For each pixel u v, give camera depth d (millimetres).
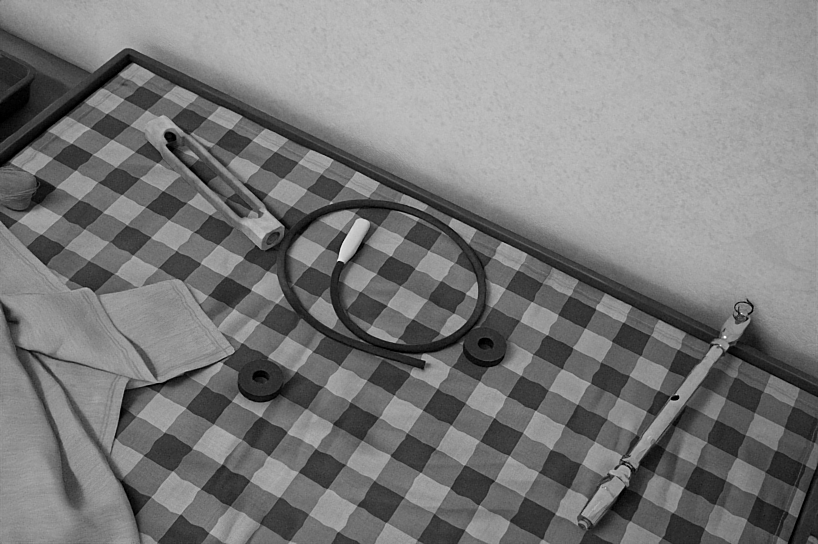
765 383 871
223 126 986
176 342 824
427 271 904
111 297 831
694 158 824
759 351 879
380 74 924
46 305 801
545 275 917
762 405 856
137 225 898
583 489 788
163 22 1014
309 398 809
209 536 729
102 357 791
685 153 825
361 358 839
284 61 970
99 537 713
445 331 866
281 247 893
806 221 810
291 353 834
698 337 893
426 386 829
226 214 900
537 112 869
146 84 1009
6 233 874
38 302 802
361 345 839
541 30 820
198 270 875
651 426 809
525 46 836
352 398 814
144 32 1036
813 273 835
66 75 1096
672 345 885
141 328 823
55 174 923
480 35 850
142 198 918
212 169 939
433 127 932
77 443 751
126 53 1020
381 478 774
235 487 755
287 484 761
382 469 778
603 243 919
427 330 864
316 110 988
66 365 798
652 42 781
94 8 1049
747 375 874
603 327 888
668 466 809
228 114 996
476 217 938
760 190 813
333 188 952
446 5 848
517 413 823
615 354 871
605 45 802
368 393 819
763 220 828
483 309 885
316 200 941
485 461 793
